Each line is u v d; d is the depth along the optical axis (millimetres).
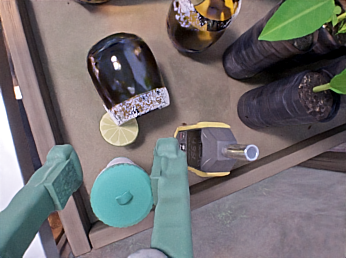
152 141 326
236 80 379
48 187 120
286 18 166
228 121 367
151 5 339
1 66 297
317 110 251
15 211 101
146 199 146
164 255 74
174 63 348
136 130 288
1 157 273
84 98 304
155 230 88
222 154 194
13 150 277
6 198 272
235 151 171
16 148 282
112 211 140
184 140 277
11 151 277
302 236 1366
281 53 255
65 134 294
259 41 266
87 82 308
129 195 140
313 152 369
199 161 224
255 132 380
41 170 135
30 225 103
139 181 146
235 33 379
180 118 342
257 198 1283
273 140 390
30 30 284
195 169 238
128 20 328
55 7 300
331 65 282
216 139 196
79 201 282
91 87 309
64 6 303
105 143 307
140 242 1078
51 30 299
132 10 330
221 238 1202
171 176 122
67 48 304
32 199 110
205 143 213
